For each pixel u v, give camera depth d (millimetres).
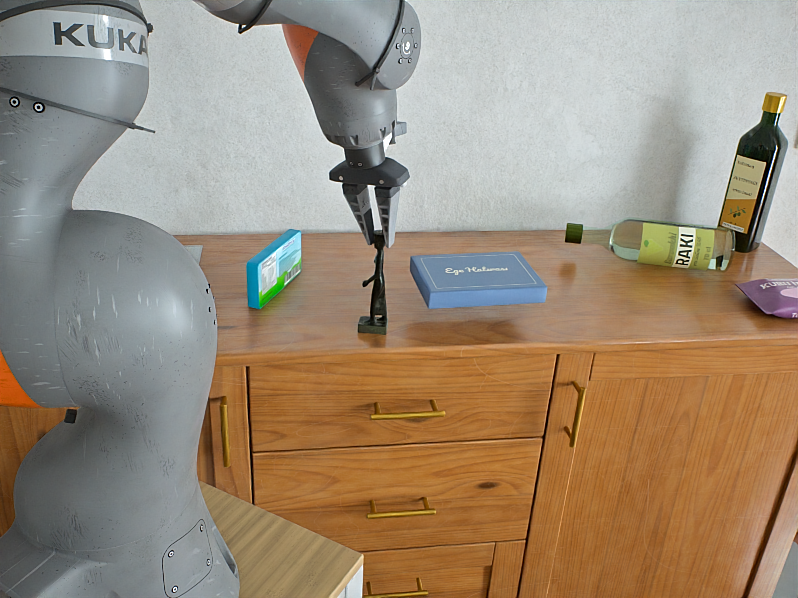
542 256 1433
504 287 1147
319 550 933
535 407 1224
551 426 1247
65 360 618
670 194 1571
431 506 1289
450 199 1508
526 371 1189
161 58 1314
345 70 892
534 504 1321
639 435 1292
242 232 1478
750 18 1428
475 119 1441
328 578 897
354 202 1063
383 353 1123
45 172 616
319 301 1239
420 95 1406
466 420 1216
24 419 1110
